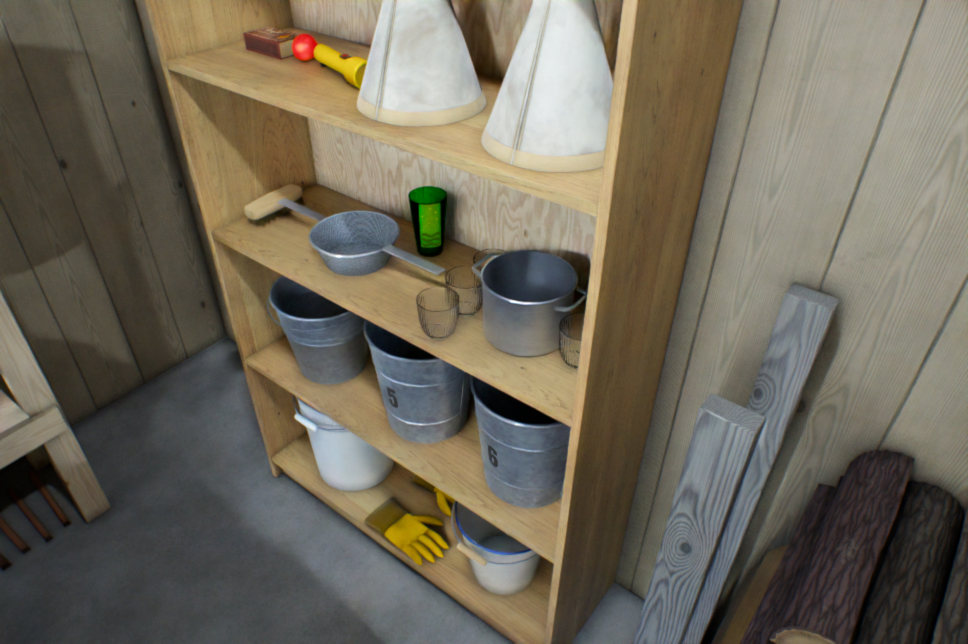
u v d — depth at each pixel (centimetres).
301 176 189.0
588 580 172.2
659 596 120.1
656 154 99.9
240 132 168.3
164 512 218.9
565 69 98.9
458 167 108.4
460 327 142.0
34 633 186.8
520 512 156.4
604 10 117.5
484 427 146.5
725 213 123.3
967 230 100.4
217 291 274.5
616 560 190.5
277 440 223.4
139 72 219.0
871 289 113.3
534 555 169.1
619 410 135.6
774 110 109.2
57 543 209.5
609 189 92.6
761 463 136.4
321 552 207.6
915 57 94.1
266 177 179.7
